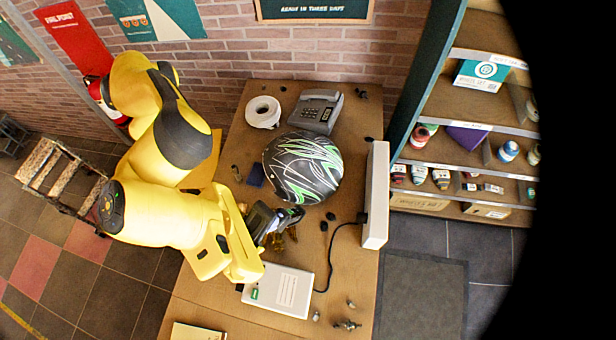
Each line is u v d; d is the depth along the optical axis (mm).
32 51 1744
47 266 2168
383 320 1477
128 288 1927
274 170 867
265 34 1177
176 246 395
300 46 1180
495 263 1453
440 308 1425
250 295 769
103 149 2754
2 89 2447
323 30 1078
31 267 2196
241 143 1220
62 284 2050
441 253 1588
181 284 949
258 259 469
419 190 1434
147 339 1710
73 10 1307
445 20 701
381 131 1093
